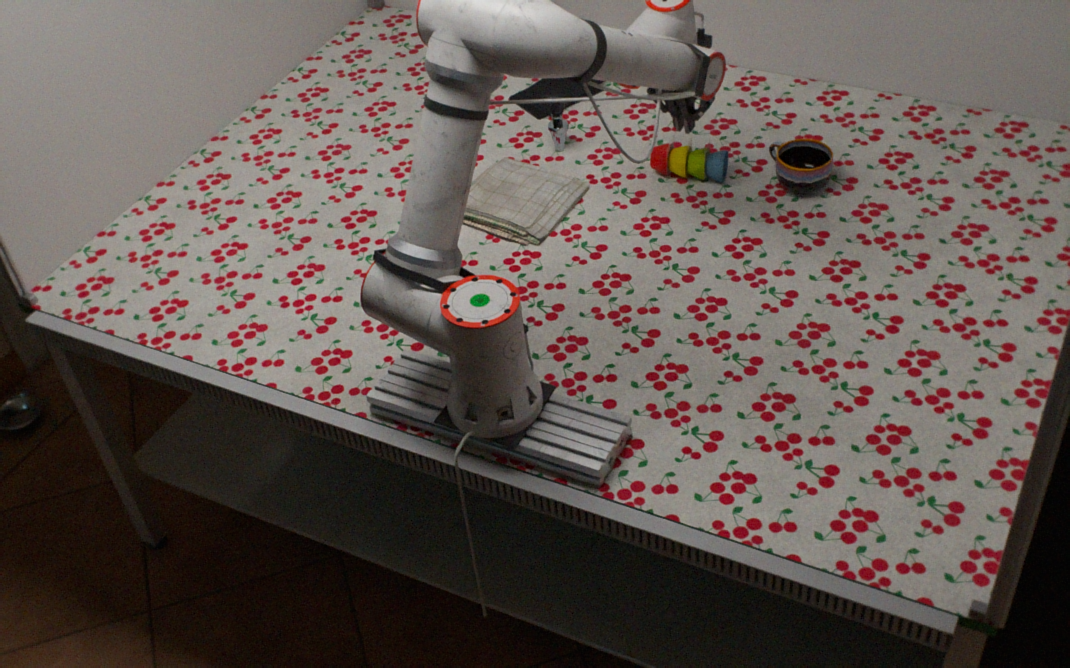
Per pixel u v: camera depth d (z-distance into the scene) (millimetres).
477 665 2451
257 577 2664
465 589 2306
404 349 2009
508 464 1855
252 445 2636
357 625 2550
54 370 3230
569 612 2248
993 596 1540
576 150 2472
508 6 1630
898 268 2116
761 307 2071
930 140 2393
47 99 2201
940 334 1985
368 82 2745
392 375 1975
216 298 2215
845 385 1918
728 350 2000
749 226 2239
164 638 2564
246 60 2662
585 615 2240
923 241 2165
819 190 2302
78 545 2774
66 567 2729
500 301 1742
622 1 2691
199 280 2258
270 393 2020
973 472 1767
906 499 1741
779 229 2225
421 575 2339
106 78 2314
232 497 2529
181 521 2801
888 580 1642
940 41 2409
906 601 1618
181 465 2609
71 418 3087
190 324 2166
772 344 2001
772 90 2577
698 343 2018
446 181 1754
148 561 2722
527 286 2165
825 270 2129
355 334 2108
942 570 1646
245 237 2346
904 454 1803
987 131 2399
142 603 2637
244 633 2557
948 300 2044
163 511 2828
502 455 1865
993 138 2380
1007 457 1782
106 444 2498
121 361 2157
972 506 1722
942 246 2150
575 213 2314
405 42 2869
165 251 2335
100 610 2633
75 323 2203
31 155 2201
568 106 2595
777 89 2578
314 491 2522
